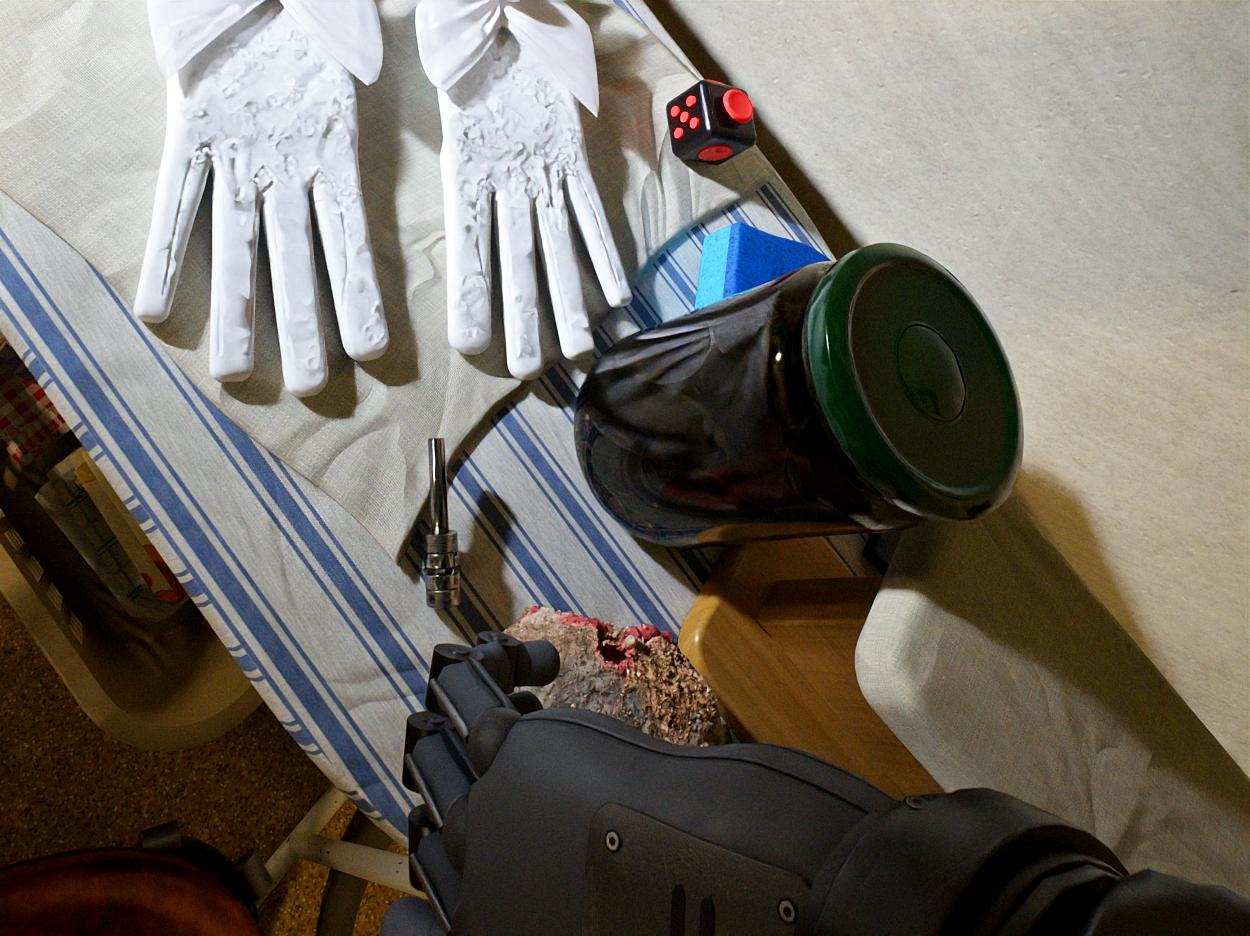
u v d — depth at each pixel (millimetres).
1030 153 529
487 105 431
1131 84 480
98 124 360
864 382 283
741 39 619
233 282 348
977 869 129
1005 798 145
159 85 378
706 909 155
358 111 416
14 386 1009
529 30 455
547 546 374
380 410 364
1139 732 327
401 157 417
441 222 413
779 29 597
